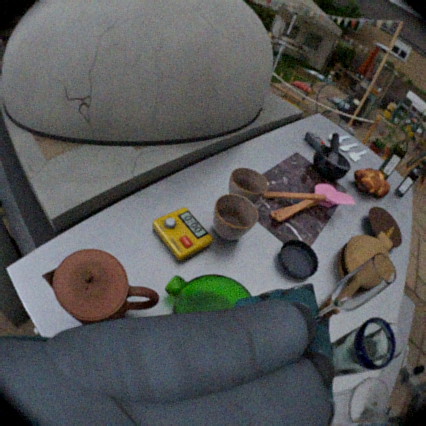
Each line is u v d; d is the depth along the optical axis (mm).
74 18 417
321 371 58
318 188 721
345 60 8994
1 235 721
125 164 616
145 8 457
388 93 8314
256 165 756
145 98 577
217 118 740
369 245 597
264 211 628
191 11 509
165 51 519
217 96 673
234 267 500
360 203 795
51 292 357
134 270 438
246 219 549
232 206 555
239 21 610
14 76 487
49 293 355
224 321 52
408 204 943
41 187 494
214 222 513
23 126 599
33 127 594
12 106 567
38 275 367
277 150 856
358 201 799
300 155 880
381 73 8051
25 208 496
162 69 542
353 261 541
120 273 320
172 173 711
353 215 734
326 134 1120
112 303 289
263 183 604
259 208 631
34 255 387
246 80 710
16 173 552
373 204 822
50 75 476
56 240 424
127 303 362
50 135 602
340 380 373
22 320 765
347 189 828
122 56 489
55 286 277
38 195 478
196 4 513
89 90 519
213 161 712
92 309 274
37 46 433
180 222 507
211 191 627
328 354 68
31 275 361
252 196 560
